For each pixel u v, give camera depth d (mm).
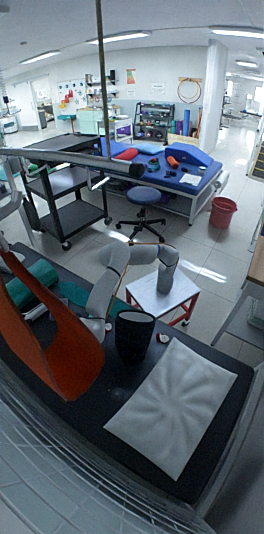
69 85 5583
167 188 2415
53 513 296
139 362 940
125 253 799
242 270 2053
